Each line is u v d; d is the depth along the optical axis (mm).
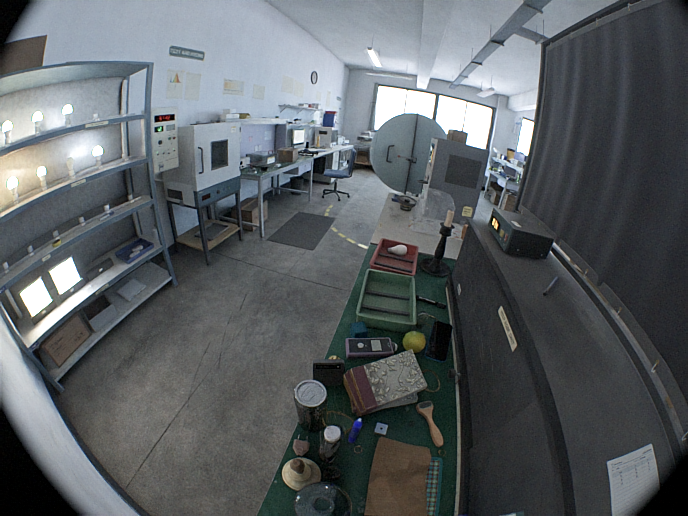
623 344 256
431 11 1798
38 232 581
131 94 1181
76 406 432
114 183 1261
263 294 1887
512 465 197
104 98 927
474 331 596
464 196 1674
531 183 888
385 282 999
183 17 1289
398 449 379
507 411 302
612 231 382
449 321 817
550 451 147
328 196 4441
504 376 366
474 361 530
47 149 564
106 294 1221
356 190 5020
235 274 2054
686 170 134
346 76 6616
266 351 1385
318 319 1736
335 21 3085
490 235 754
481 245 676
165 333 1263
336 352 658
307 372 1299
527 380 290
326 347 1505
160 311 1421
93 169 874
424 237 1471
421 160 2362
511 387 327
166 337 1237
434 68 5198
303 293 1983
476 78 5069
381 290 953
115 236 1345
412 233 1504
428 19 2008
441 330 736
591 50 378
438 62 4613
